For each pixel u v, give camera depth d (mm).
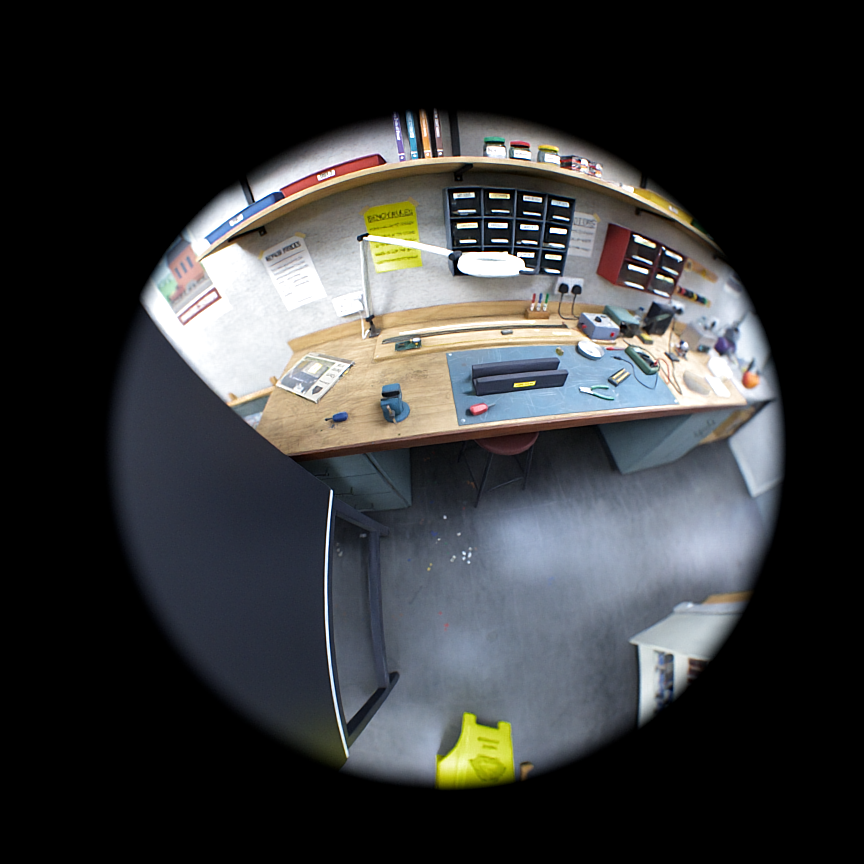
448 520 1316
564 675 765
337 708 344
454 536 1263
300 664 319
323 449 613
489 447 869
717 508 1042
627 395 628
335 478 835
